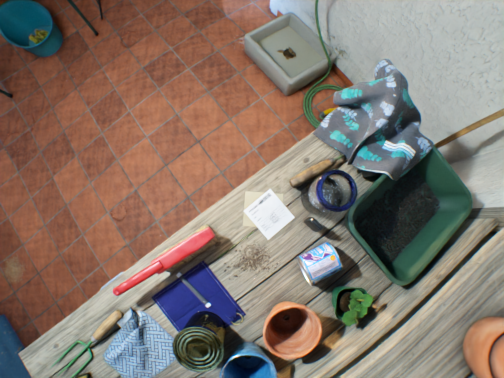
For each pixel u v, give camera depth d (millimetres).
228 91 1562
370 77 1323
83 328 597
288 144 1527
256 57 1499
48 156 1527
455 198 568
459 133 832
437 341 253
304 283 612
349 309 547
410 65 1027
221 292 610
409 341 254
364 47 1196
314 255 558
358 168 640
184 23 1622
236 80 1570
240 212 629
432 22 824
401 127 562
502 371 217
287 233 625
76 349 591
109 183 1506
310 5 1286
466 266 275
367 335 498
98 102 1562
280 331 583
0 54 1608
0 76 1591
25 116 1559
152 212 1489
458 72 858
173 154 1523
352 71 1421
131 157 1522
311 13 1331
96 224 1481
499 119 841
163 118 1546
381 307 555
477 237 502
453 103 958
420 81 1038
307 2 1286
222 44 1599
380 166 548
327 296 609
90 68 1591
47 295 1433
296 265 616
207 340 488
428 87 1020
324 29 1349
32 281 1442
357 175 638
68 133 1542
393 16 929
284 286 611
